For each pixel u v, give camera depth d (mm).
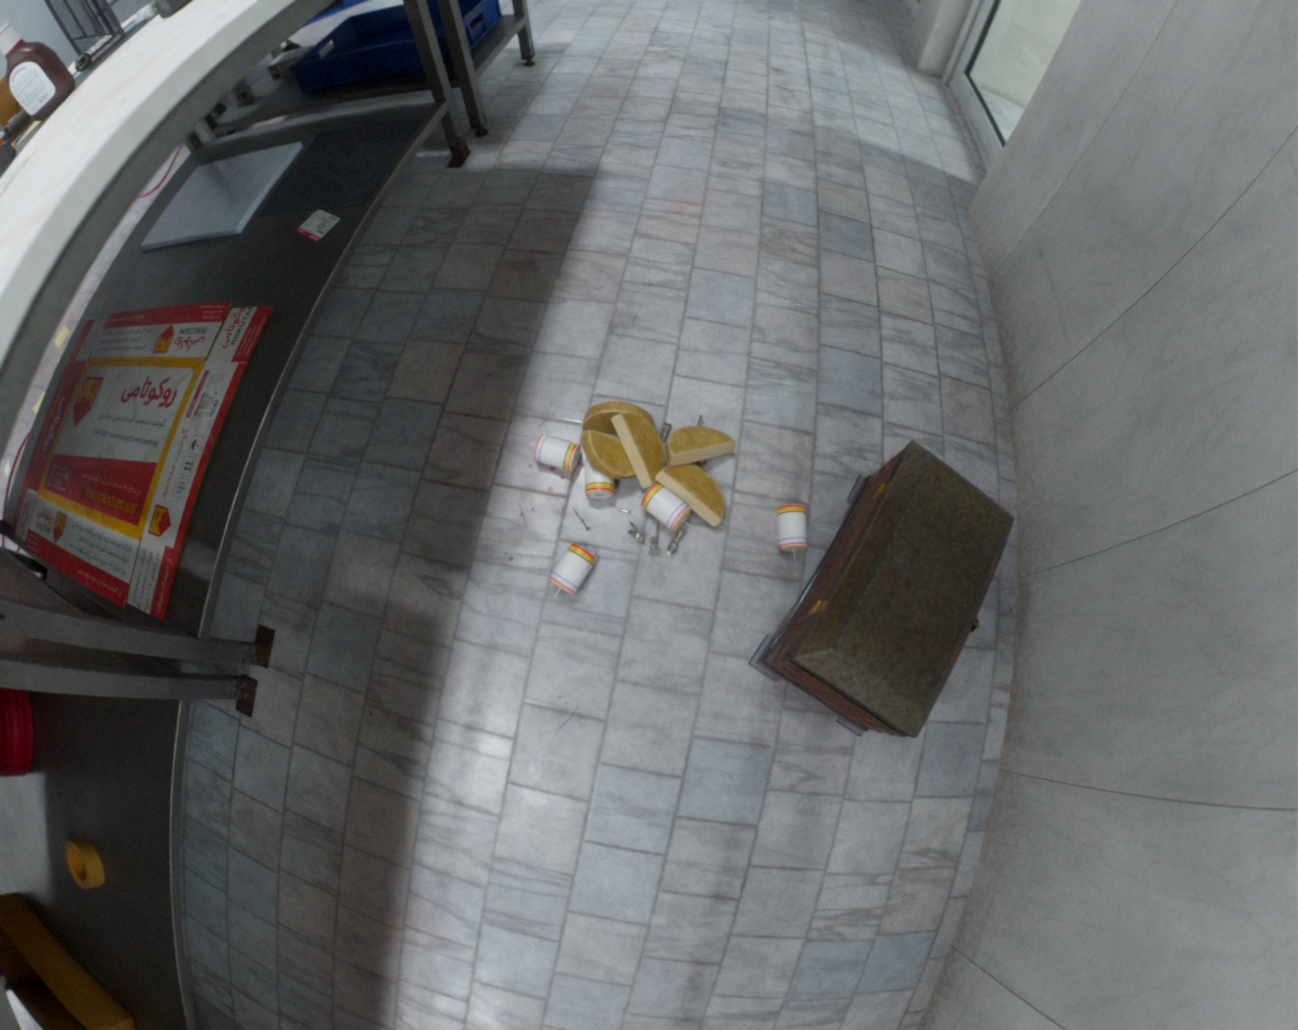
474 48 1180
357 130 1069
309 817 821
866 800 818
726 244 1163
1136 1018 206
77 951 460
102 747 640
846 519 923
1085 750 590
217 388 841
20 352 190
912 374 1057
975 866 755
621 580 948
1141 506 580
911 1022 648
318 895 770
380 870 794
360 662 912
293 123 1126
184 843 781
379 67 1120
